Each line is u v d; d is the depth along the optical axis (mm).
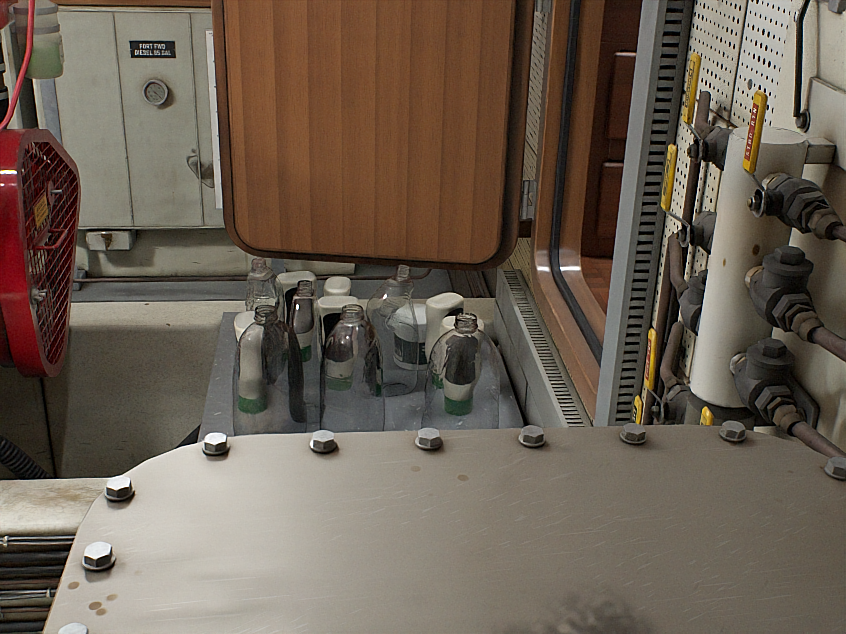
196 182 3175
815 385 856
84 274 3354
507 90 1853
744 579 532
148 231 3332
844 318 807
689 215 1156
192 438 2155
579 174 1936
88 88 3026
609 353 1380
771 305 774
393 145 1917
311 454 627
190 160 3144
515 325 2015
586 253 2122
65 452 2368
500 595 515
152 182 3163
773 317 778
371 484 600
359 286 3381
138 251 3358
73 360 2272
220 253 3386
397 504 583
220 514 570
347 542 550
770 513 585
